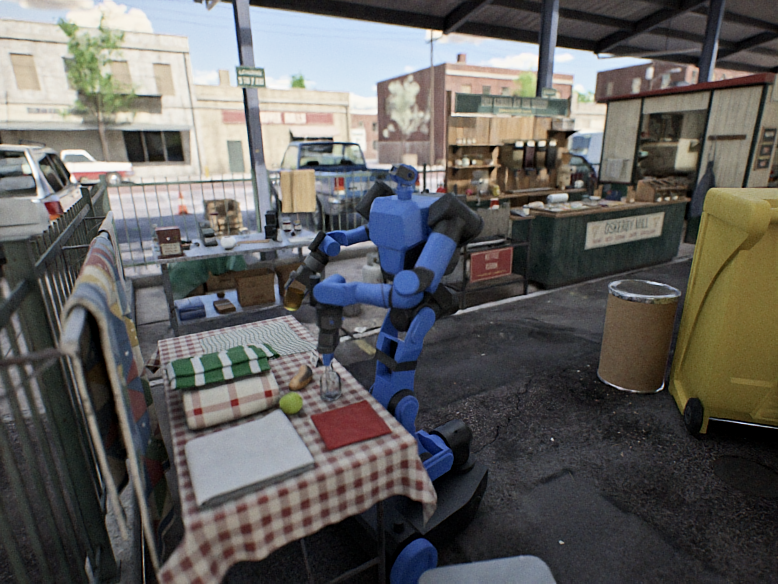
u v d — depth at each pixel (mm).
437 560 1663
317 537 1881
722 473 2201
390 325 1726
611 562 1742
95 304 980
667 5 10207
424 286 1296
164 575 1003
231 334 2072
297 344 1954
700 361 2503
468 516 1861
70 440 1389
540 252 5039
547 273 5000
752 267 2141
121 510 1105
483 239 4814
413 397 1668
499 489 2127
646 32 11648
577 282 5324
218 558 1050
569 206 5187
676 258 6407
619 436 2499
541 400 2869
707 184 6882
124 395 1130
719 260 2307
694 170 10142
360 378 3188
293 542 1859
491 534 1880
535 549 1806
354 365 3382
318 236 1878
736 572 1692
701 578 1671
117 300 1451
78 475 1426
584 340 3745
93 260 1307
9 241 1189
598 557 1765
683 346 2761
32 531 963
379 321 4243
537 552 1792
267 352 1608
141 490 1090
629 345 2866
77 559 1267
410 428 1681
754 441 2435
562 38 11671
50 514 1087
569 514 1974
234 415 1392
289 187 6051
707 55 10118
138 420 1311
